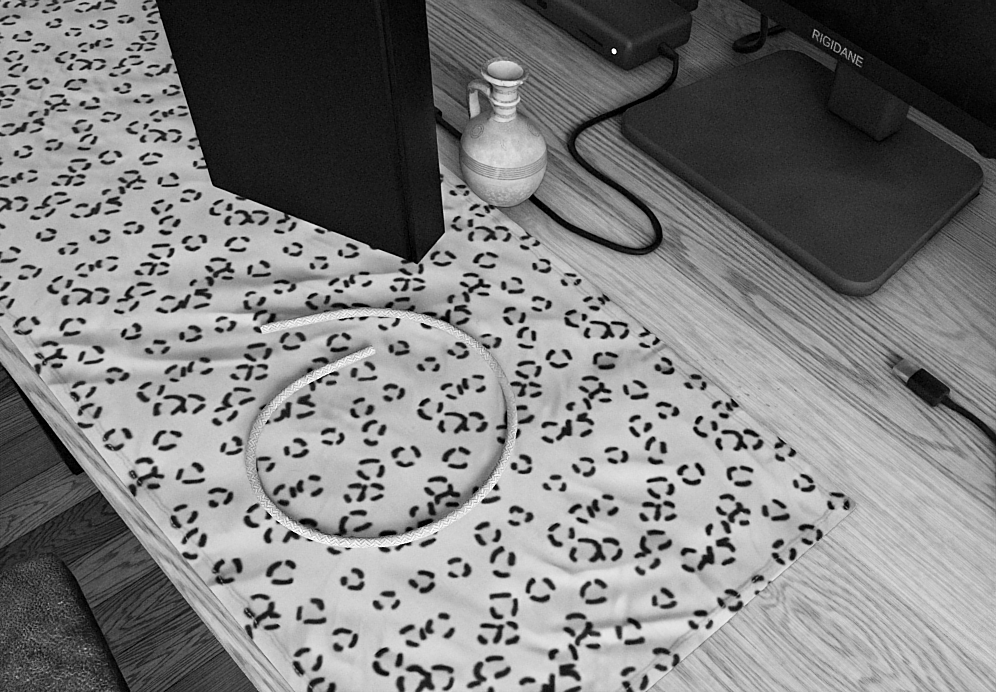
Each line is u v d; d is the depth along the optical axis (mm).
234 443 543
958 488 569
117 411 548
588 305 621
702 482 555
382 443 551
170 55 729
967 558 544
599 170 695
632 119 707
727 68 777
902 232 665
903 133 727
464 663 484
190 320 589
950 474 574
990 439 591
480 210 661
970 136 603
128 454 533
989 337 638
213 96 584
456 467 547
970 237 691
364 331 594
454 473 545
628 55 745
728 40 799
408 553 515
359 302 607
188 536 509
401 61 515
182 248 620
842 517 550
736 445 571
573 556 522
